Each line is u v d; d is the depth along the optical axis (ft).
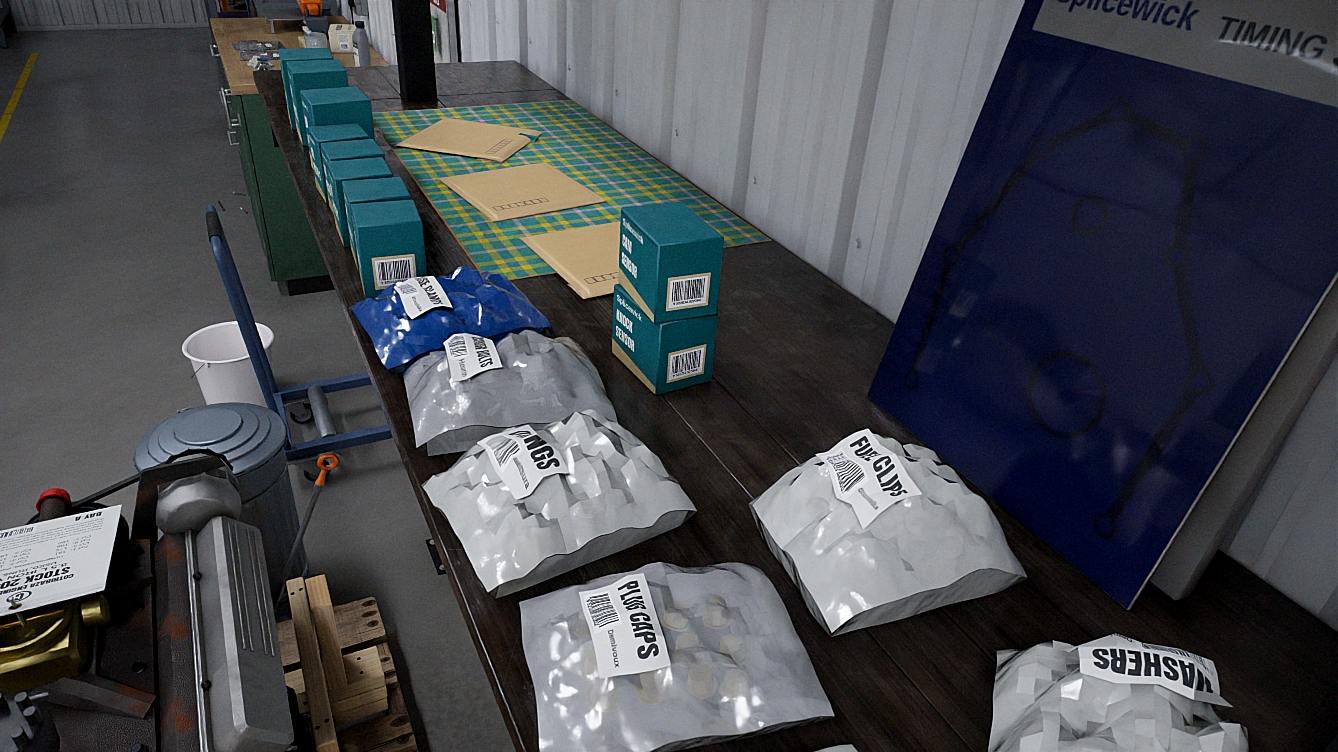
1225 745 1.454
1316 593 2.350
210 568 4.568
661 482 2.305
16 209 14.330
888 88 3.455
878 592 2.045
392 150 4.997
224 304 12.022
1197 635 2.178
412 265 3.406
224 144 17.754
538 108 5.939
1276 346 1.931
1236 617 2.240
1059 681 1.670
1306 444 2.280
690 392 2.996
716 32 4.512
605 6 5.512
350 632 6.762
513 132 5.346
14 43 23.838
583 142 5.345
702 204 4.555
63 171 15.916
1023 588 2.282
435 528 2.339
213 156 17.101
